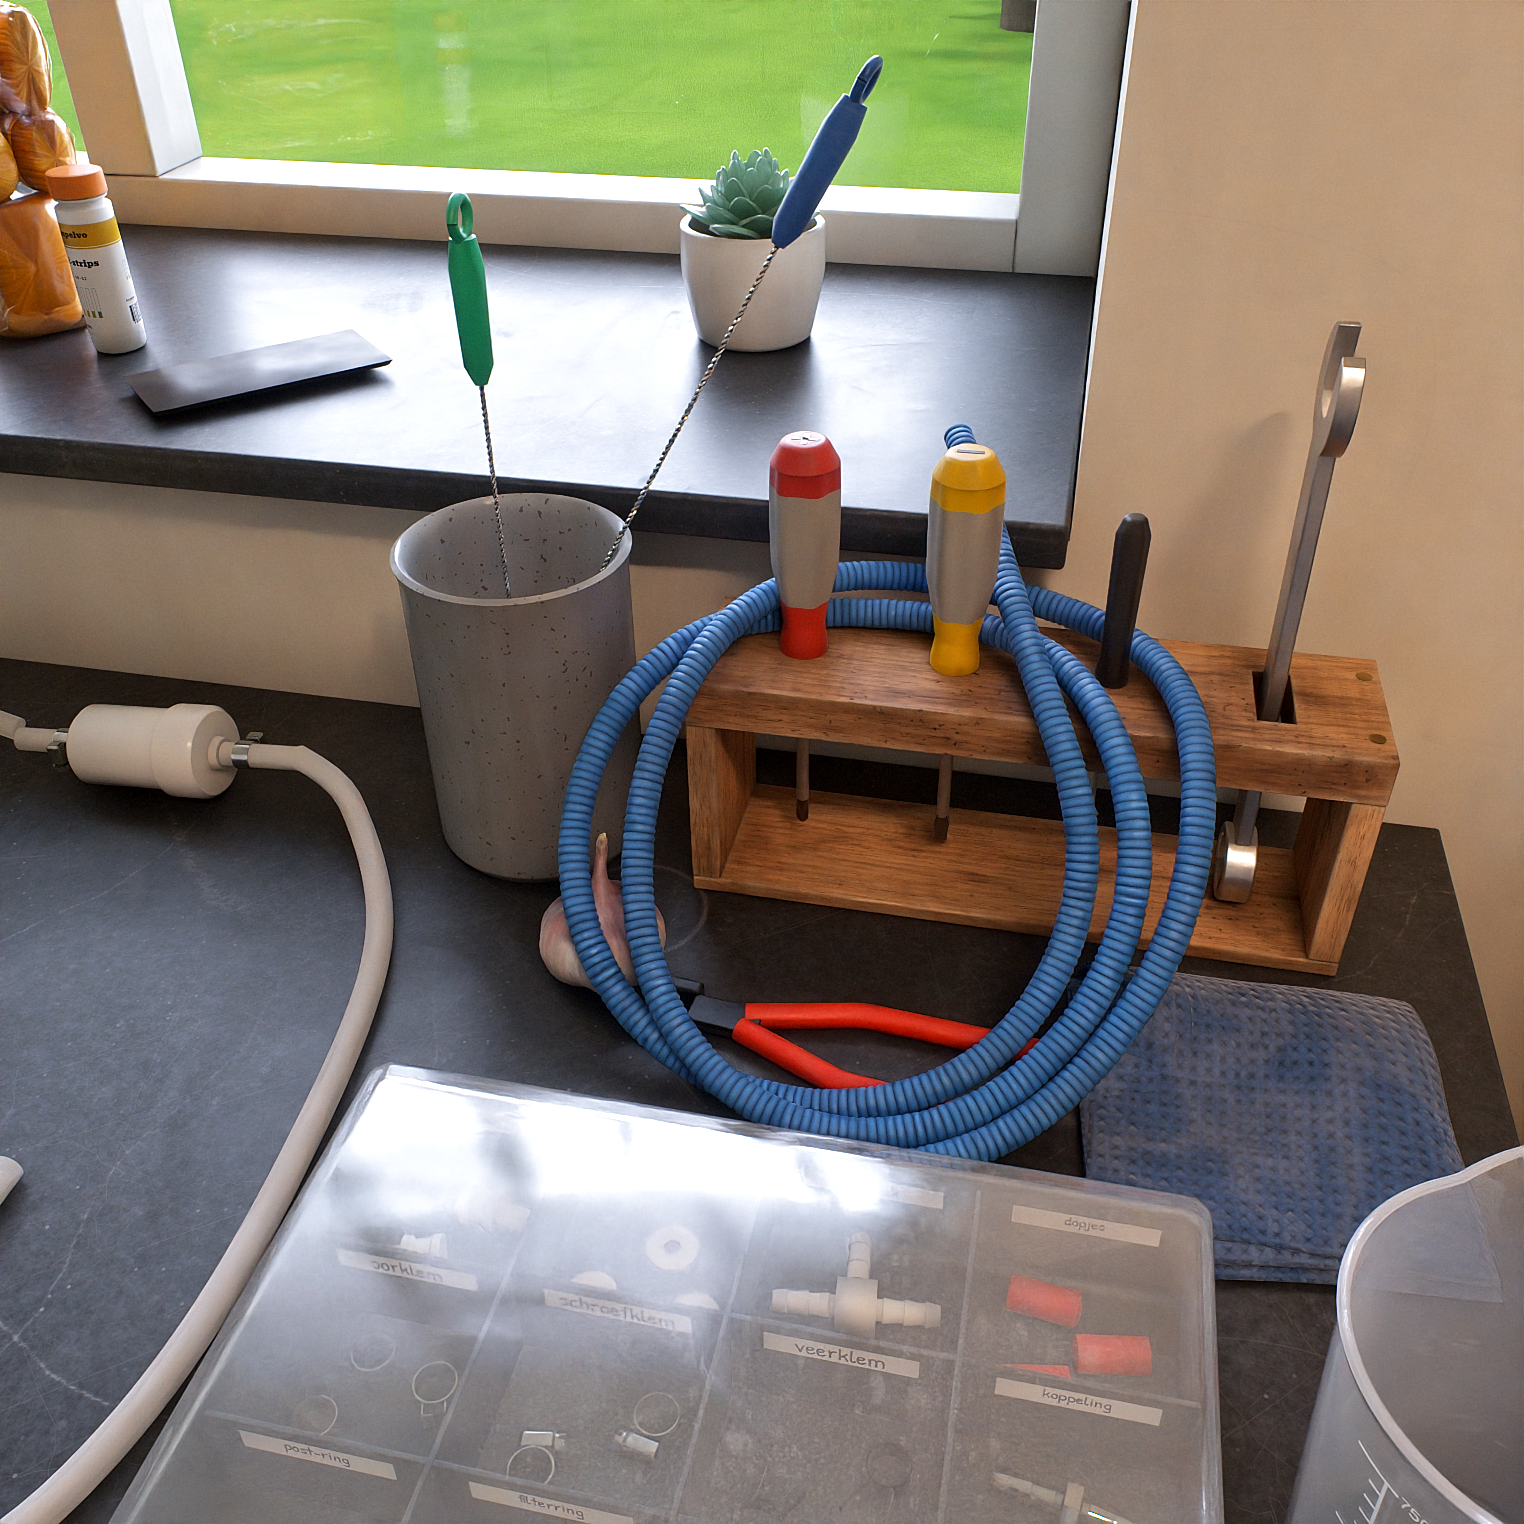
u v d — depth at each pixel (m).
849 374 0.804
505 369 0.817
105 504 0.799
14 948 0.669
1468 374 0.603
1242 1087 0.578
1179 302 0.612
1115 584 0.595
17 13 0.800
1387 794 0.584
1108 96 0.880
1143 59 0.563
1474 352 0.597
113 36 0.994
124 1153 0.572
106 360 0.837
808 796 0.701
